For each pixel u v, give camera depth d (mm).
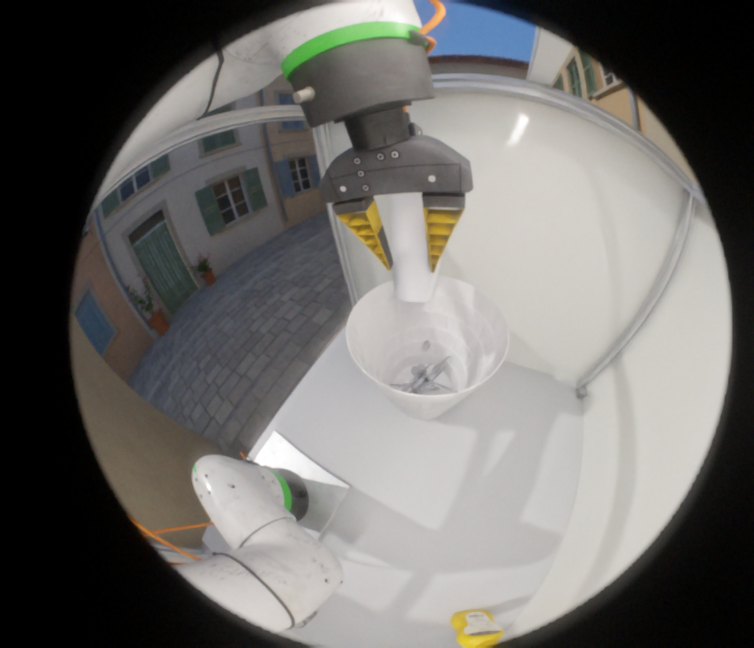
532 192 246
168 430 522
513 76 1866
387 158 117
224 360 1678
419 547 244
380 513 310
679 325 100
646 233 138
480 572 169
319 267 2899
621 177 115
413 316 483
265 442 420
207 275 3007
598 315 316
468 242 380
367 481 366
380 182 139
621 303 260
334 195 158
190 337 2006
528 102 123
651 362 178
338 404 510
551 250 299
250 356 1714
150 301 1721
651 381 165
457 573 179
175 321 2401
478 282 436
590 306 317
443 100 182
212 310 2432
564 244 276
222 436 1088
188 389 1372
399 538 264
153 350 1837
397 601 125
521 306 421
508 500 296
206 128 77
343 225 470
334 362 611
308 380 569
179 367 1585
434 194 149
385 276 553
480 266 406
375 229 202
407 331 506
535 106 123
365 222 193
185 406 1220
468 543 237
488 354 354
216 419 1189
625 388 251
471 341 431
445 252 422
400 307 458
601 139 93
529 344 483
